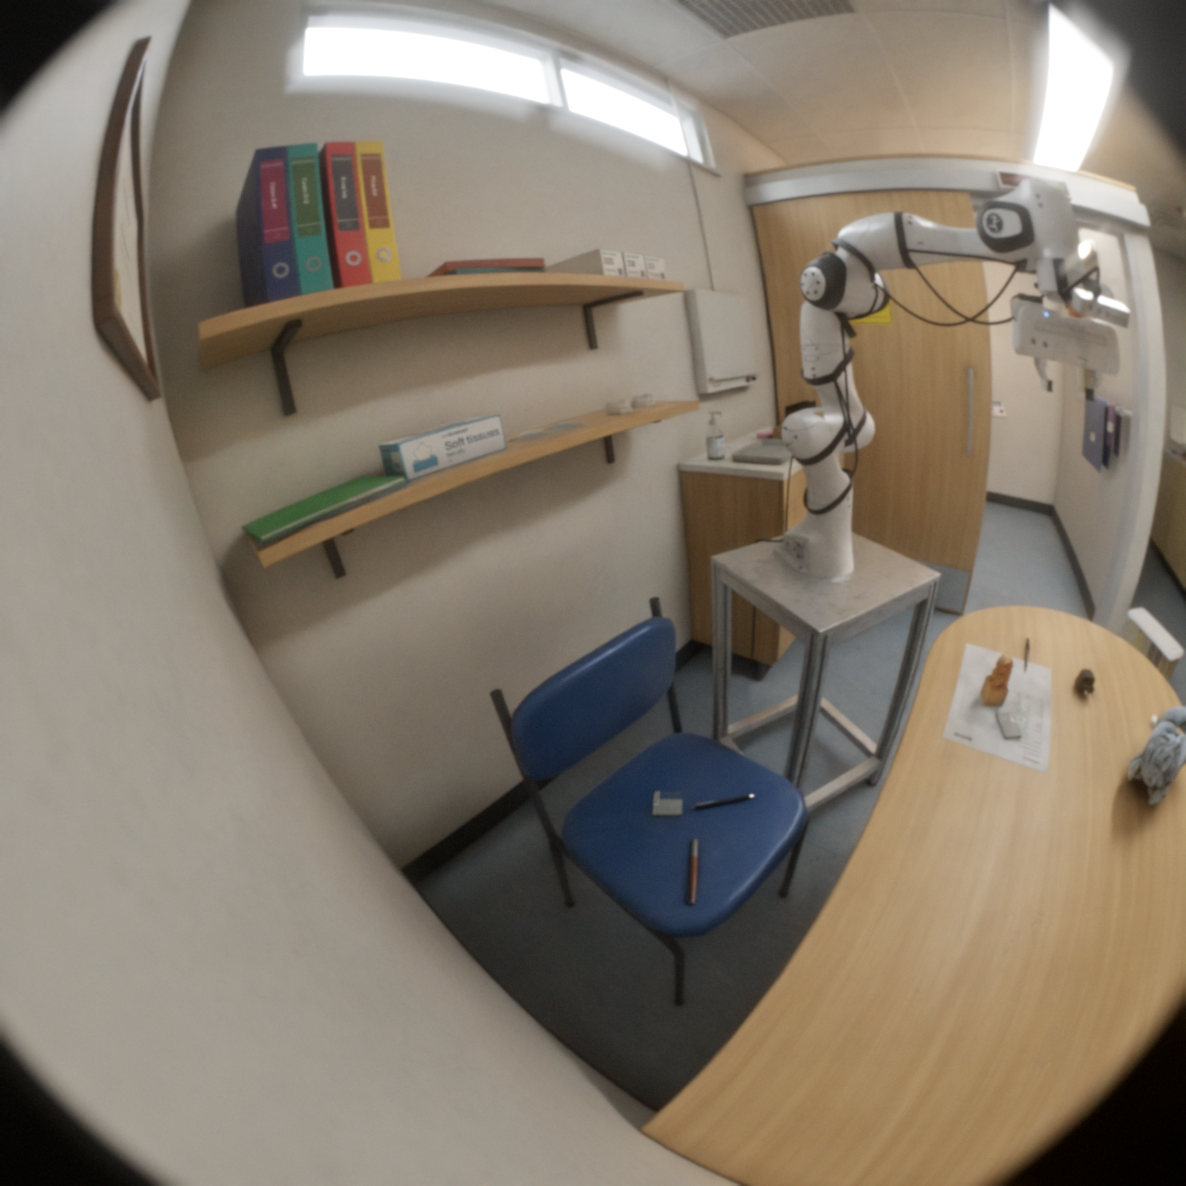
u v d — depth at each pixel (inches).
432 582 43.17
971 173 35.29
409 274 33.81
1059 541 88.48
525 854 50.91
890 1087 6.41
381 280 24.28
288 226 18.78
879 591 35.49
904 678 41.53
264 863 4.90
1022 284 79.47
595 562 58.81
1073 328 11.82
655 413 45.86
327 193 19.75
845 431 33.76
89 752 2.00
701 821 31.89
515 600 50.92
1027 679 22.72
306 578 34.32
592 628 61.07
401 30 22.73
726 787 34.34
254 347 24.87
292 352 29.07
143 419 10.49
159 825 2.59
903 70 27.48
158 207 16.28
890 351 65.57
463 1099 3.27
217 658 11.10
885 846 17.18
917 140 50.66
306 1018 2.41
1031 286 77.14
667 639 36.95
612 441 56.44
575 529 55.14
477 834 53.44
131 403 8.58
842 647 75.60
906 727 23.56
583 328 49.15
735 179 65.27
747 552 46.75
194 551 16.12
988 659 25.97
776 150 74.14
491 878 48.02
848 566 39.02
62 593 2.47
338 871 10.09
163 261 18.79
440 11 21.66
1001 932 10.12
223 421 26.67
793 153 74.43
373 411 35.35
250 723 11.33
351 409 33.94
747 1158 5.70
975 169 35.33
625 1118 9.40
